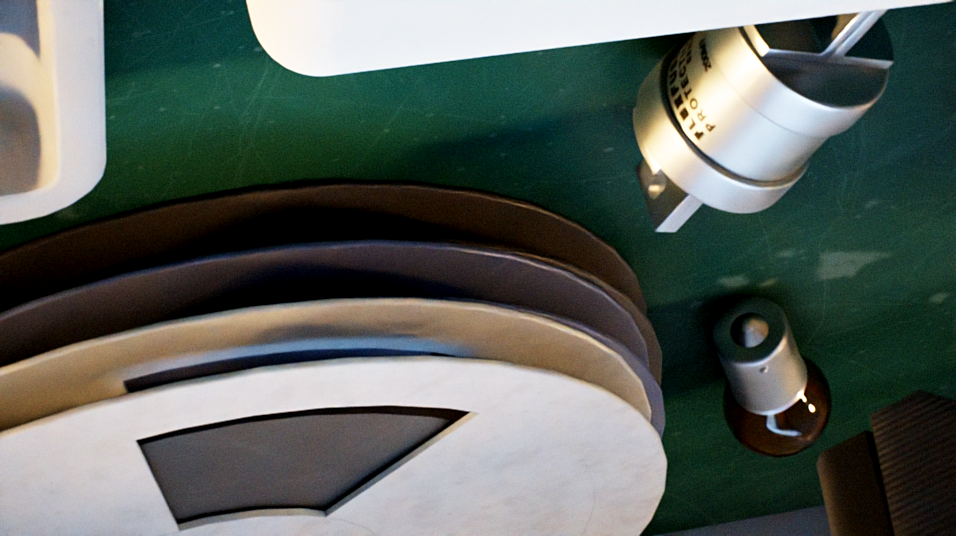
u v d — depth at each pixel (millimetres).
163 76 346
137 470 375
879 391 526
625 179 409
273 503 406
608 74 377
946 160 434
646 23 196
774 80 343
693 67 356
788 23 347
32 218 371
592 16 193
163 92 349
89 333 378
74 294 366
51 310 368
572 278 407
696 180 361
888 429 64
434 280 394
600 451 419
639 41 371
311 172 381
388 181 389
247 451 384
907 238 460
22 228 373
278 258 373
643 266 441
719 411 512
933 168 436
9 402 366
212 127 361
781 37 344
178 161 367
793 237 446
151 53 340
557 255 425
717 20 199
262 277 377
